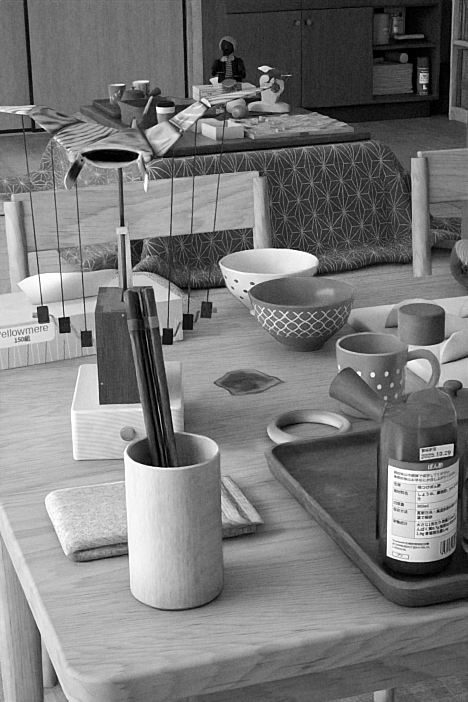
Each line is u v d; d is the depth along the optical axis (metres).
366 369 1.287
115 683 0.891
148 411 0.982
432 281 1.763
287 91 7.063
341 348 1.300
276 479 1.183
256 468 1.206
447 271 4.451
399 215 4.595
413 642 0.959
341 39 7.072
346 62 7.119
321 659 0.938
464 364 1.415
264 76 5.083
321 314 1.459
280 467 1.154
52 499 1.109
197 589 0.967
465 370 1.397
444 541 0.987
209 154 4.472
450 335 1.490
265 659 0.923
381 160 4.600
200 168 4.405
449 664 1.052
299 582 1.007
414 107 7.381
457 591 0.968
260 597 0.987
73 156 1.194
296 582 1.007
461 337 1.432
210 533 0.963
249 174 2.067
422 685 2.153
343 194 4.544
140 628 0.949
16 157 6.527
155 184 2.027
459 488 1.109
